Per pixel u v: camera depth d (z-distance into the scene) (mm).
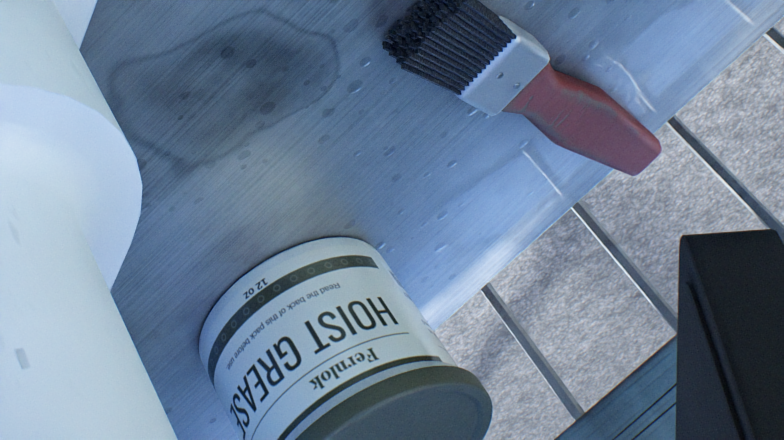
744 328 55
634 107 613
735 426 52
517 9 526
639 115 619
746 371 53
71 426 274
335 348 521
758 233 59
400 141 548
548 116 554
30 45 347
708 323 57
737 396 52
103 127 350
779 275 57
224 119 489
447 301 650
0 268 303
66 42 371
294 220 550
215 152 499
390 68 514
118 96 457
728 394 54
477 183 594
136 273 525
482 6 504
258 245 549
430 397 516
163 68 458
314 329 529
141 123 470
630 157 607
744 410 51
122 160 362
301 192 539
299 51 484
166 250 524
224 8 452
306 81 496
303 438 502
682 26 587
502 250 643
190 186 505
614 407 613
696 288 59
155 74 458
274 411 520
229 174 511
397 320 538
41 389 279
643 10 566
